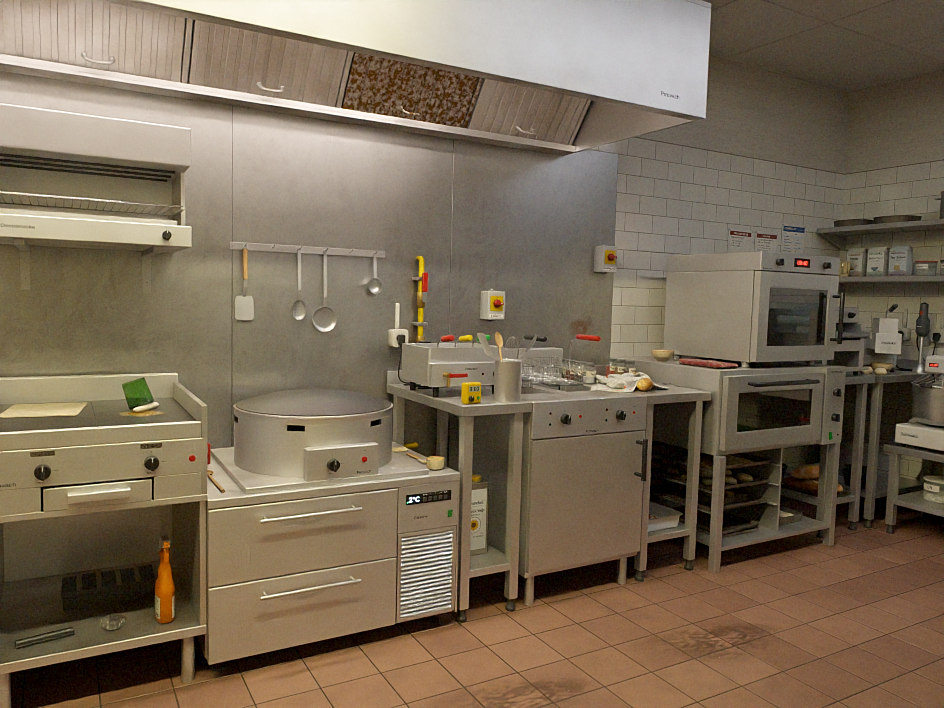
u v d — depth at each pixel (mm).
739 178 4378
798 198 4663
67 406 2475
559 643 2638
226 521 2285
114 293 2744
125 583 2466
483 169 3496
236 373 2992
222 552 2286
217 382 2957
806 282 3564
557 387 3555
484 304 3510
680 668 2480
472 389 2738
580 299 3850
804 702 2287
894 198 4590
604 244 3859
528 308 3689
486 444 3158
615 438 3064
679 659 2542
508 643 2627
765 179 4495
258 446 2511
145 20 2530
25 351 2615
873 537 3958
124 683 2293
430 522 2653
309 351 3138
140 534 2799
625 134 3300
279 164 3012
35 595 2485
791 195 4628
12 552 2591
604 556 3085
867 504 4121
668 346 3914
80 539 2697
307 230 3092
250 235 2976
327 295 3158
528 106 3384
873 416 4083
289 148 3028
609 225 3908
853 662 2554
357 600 2530
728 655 2581
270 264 3026
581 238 3821
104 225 2316
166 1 1906
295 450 2476
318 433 2481
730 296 3546
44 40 2455
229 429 2995
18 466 1993
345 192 3163
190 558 2446
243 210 2955
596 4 2596
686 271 3794
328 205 3129
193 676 2315
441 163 3382
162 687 2276
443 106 3204
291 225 3057
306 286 3109
